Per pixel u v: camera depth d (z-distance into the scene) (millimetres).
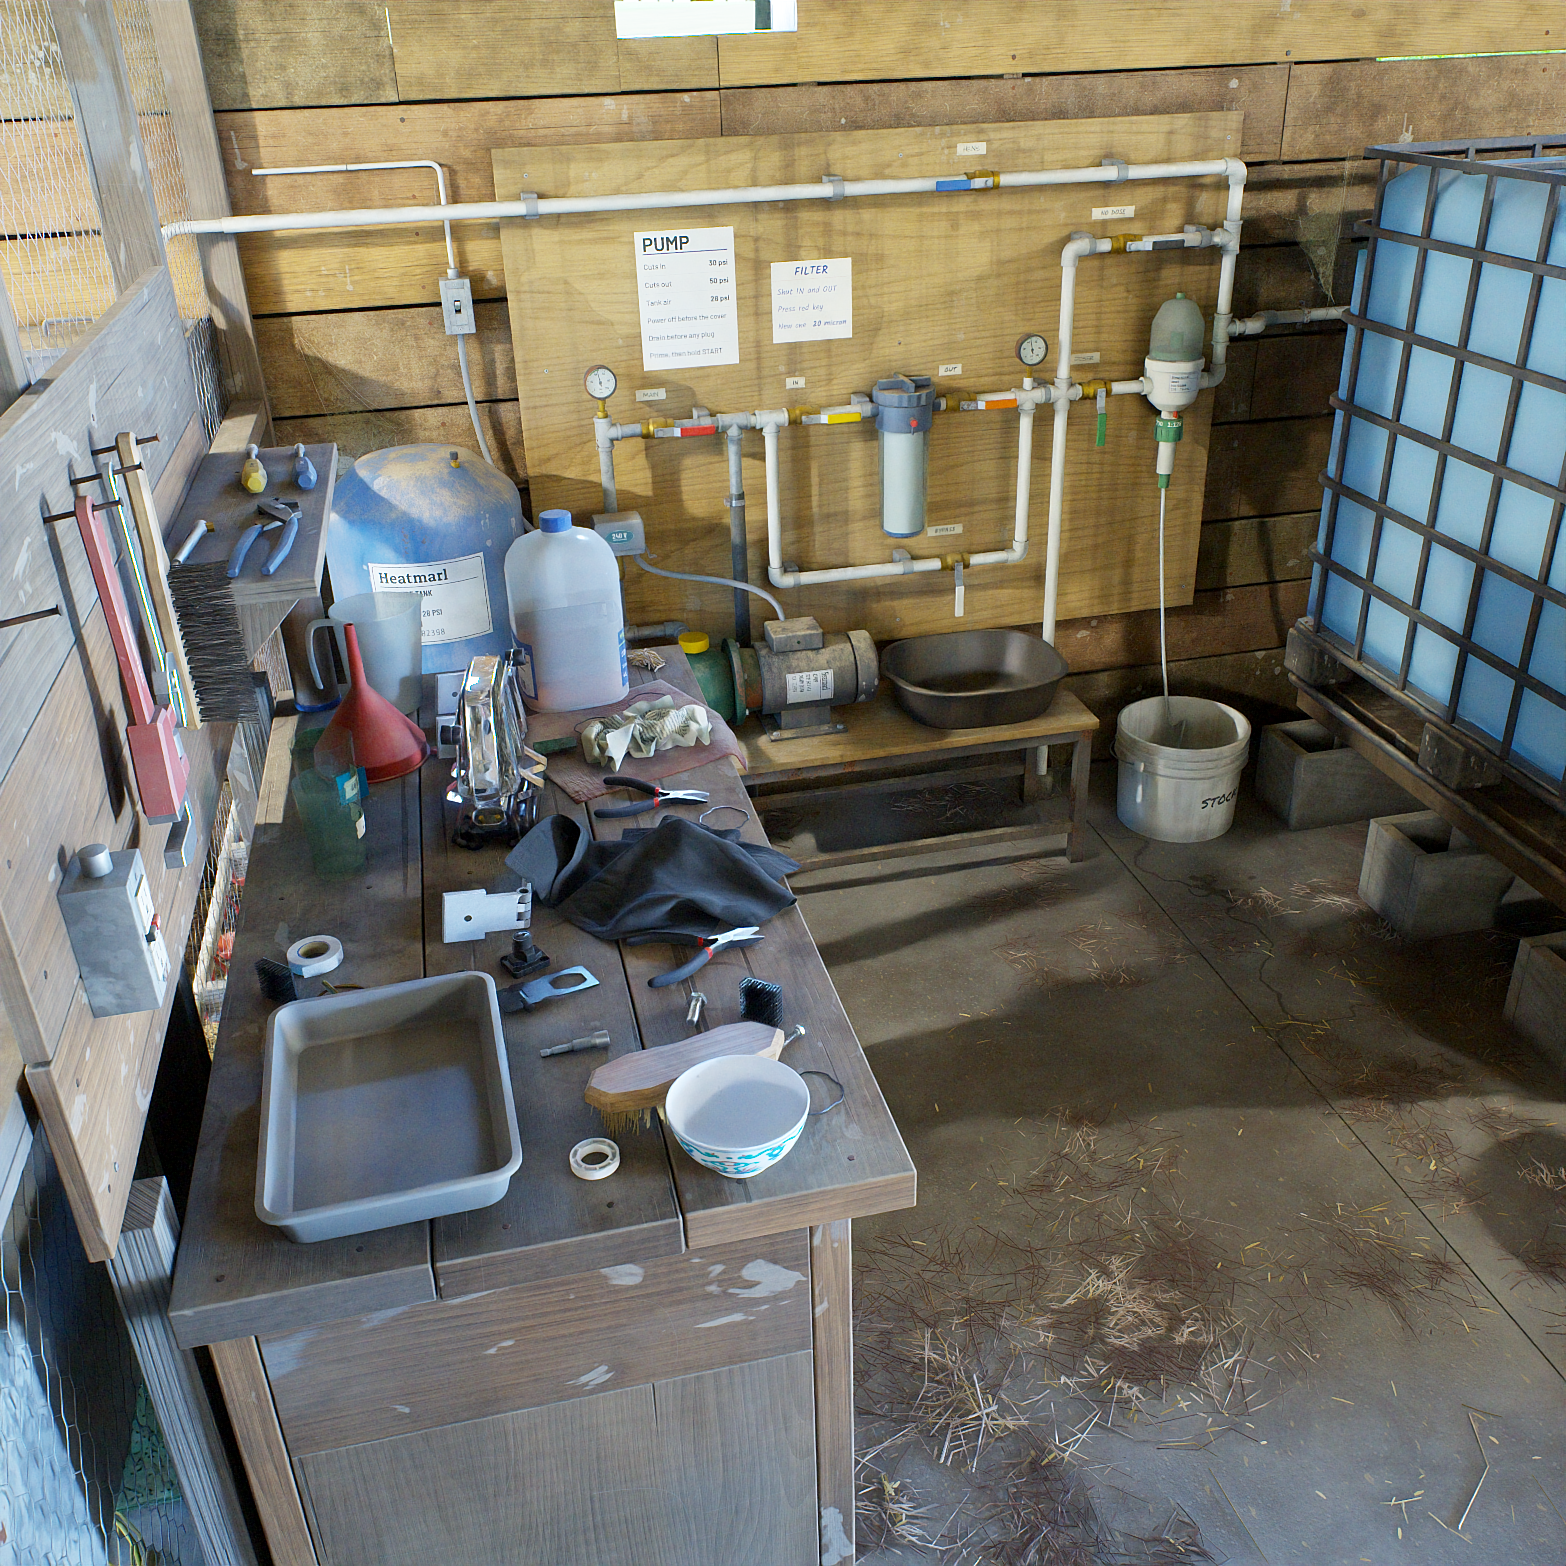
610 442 3029
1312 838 3426
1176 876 3297
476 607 2790
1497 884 3028
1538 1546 1864
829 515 3292
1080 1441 2019
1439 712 2969
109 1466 1364
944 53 2946
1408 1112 2584
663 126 2888
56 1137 1050
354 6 2681
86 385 1381
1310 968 2973
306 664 2065
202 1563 1524
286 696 2147
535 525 3152
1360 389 3087
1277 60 3102
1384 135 3221
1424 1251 2302
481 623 2809
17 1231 1213
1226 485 3520
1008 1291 2256
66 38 1853
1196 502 3486
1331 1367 2114
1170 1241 2331
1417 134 3238
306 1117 1317
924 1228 2377
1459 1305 2206
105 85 1885
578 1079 1359
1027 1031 2820
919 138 2974
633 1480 1376
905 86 2956
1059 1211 2401
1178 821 3400
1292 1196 2415
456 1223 1202
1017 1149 2533
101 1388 1371
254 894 1663
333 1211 1156
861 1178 1233
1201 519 3546
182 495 1779
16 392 1250
